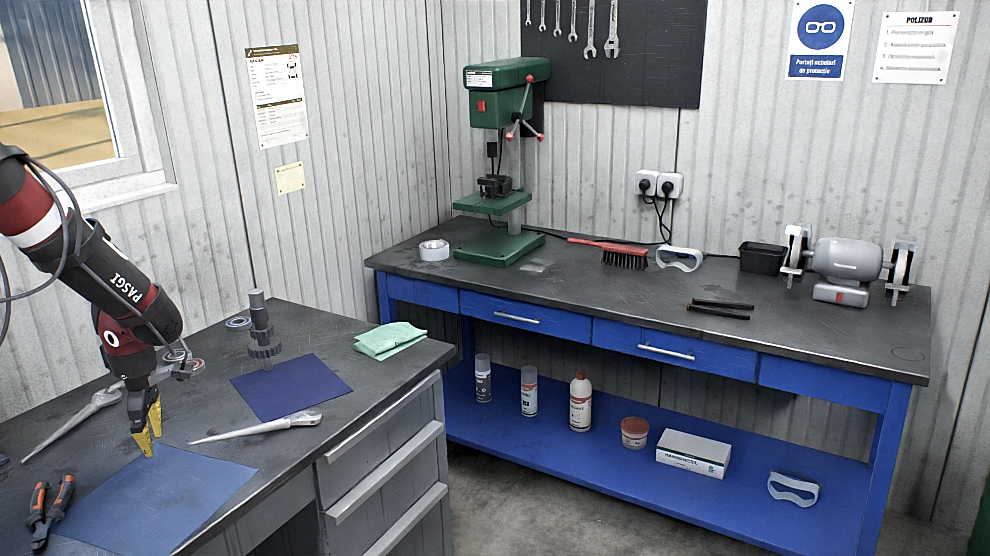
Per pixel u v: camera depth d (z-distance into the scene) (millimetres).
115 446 1486
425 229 2928
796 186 2297
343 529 1639
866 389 1789
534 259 2477
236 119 2016
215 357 1854
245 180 2080
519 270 2396
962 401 2251
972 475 2310
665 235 2592
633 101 2475
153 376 1351
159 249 1871
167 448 1474
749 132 2317
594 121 2588
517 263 2460
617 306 2096
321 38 2248
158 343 1224
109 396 1647
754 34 2212
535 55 2611
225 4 1922
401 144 2695
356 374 1750
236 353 1873
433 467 1951
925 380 1676
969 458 2297
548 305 2176
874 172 2165
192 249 1960
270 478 1372
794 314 2013
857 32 2066
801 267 2211
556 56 2569
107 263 1086
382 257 2554
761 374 1923
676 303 2106
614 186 2633
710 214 2477
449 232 2811
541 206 2828
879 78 2073
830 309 2039
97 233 1074
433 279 2390
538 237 2618
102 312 1253
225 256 2062
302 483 1494
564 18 2505
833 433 2509
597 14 2439
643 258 2370
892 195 2160
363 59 2433
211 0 1883
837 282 2071
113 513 1287
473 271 2398
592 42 2459
